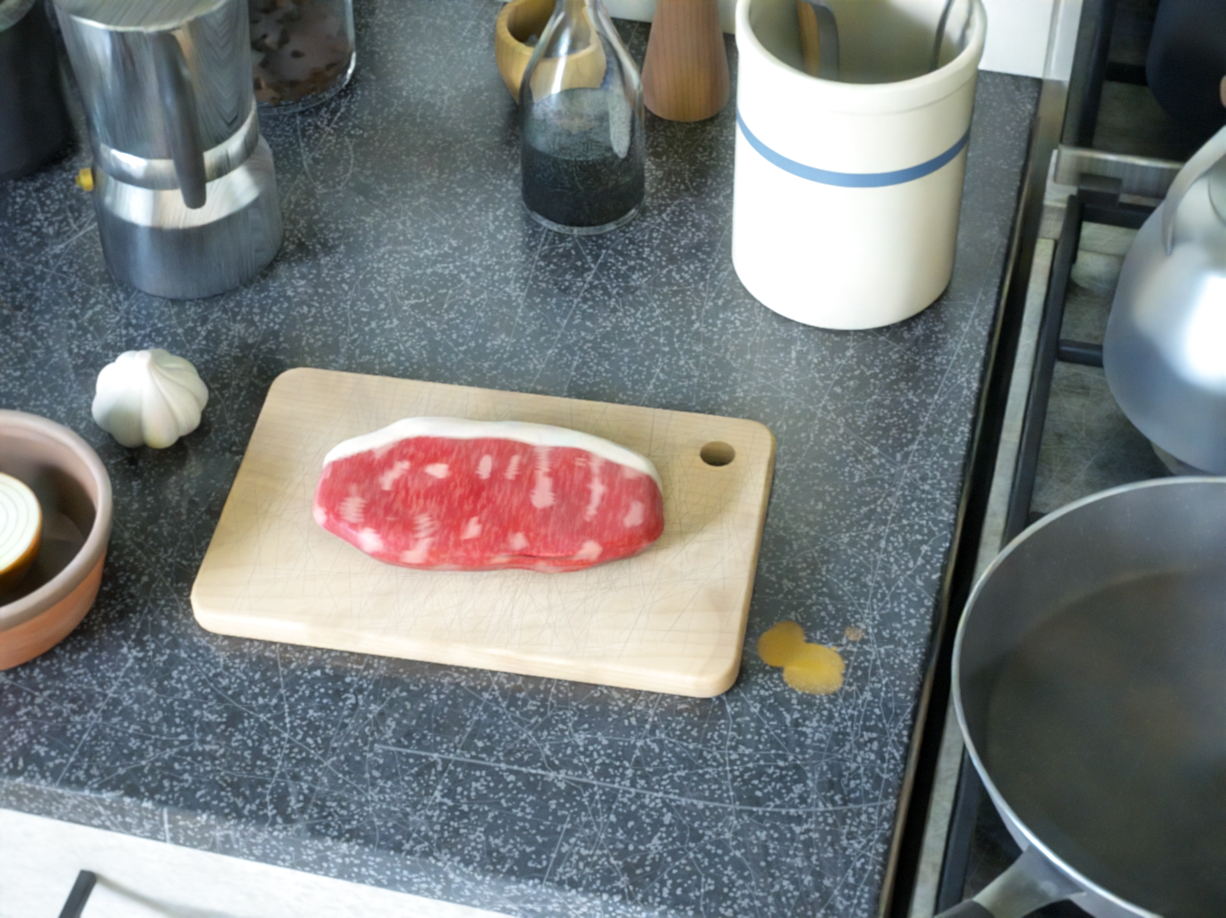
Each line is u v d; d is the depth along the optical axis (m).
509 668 1.113
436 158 1.379
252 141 1.265
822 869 1.040
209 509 1.191
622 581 1.136
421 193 1.358
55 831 1.146
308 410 1.217
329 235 1.333
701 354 1.265
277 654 1.126
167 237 1.264
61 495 1.175
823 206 1.216
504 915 1.101
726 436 1.202
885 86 1.160
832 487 1.197
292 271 1.313
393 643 1.115
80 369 1.261
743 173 1.249
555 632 1.115
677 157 1.378
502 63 1.383
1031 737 1.084
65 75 1.376
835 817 1.059
